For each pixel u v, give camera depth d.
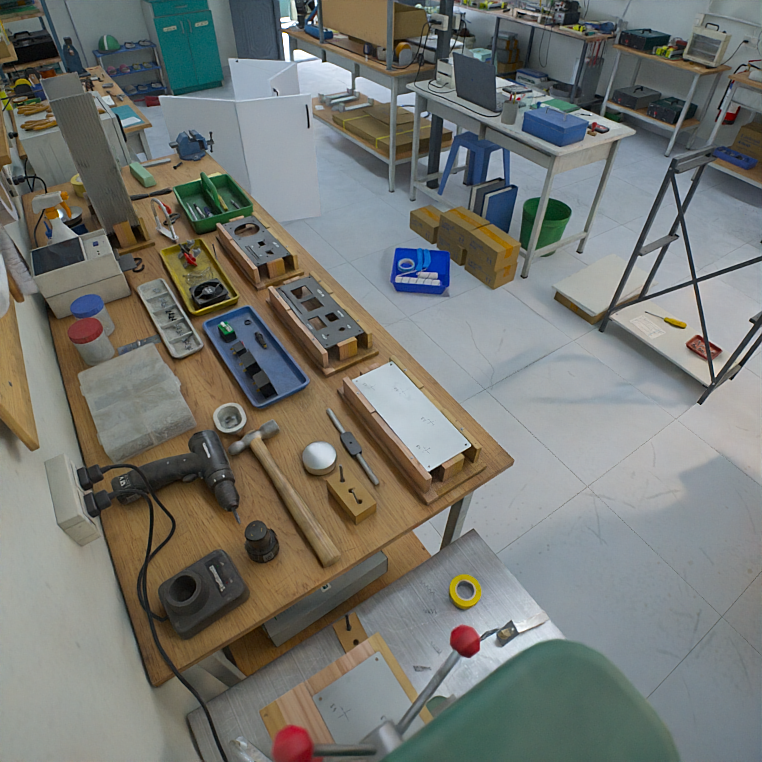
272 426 0.921
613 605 1.522
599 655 0.287
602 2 4.198
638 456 1.914
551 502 1.778
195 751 0.693
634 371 2.236
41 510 0.584
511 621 0.774
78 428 0.949
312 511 0.833
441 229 2.794
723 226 3.179
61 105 1.090
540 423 2.028
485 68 2.318
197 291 1.226
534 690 0.272
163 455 0.908
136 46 4.611
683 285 1.935
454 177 3.596
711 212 3.310
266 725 0.550
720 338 2.399
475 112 2.454
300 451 0.917
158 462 0.840
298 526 0.814
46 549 0.542
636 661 1.407
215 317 1.148
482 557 0.909
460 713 0.267
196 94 5.006
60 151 1.724
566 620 1.494
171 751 0.599
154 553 0.773
